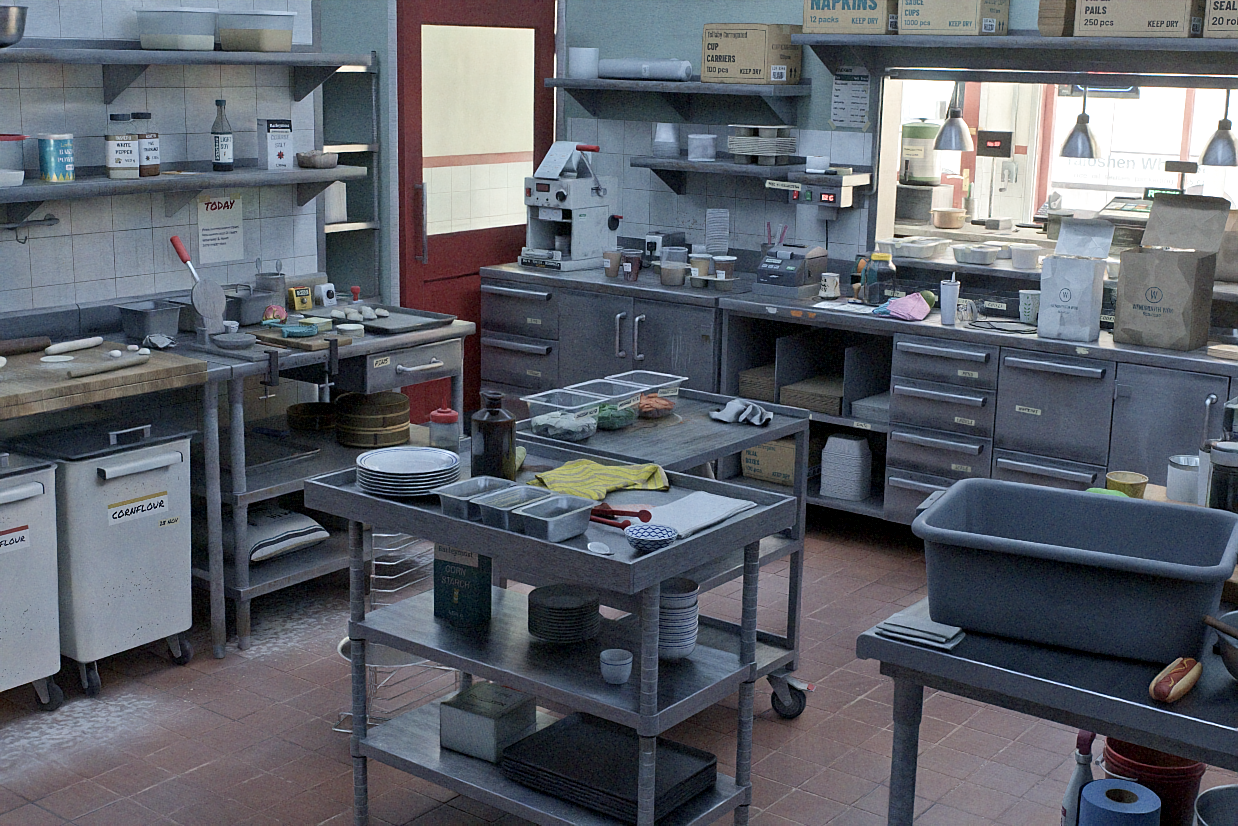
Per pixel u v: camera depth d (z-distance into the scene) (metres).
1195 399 5.061
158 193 5.239
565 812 3.353
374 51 7.908
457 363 5.395
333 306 5.706
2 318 4.815
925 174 8.472
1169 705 2.258
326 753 4.161
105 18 4.983
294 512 5.228
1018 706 2.408
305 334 4.955
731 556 4.185
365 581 5.511
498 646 3.490
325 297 5.697
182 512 4.605
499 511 3.195
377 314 5.475
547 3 7.176
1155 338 5.220
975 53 6.052
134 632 4.539
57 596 4.321
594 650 3.478
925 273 6.313
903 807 2.590
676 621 3.361
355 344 5.000
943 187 8.510
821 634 5.095
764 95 6.386
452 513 3.284
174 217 5.304
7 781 3.967
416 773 3.577
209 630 5.021
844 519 6.372
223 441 5.314
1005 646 2.473
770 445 6.204
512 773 3.466
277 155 5.387
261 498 4.804
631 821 3.286
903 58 6.233
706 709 4.494
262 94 5.523
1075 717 2.354
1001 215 10.859
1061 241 5.429
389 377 5.143
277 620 5.119
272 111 5.570
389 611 3.693
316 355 4.872
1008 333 5.429
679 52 6.863
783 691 4.417
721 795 3.445
